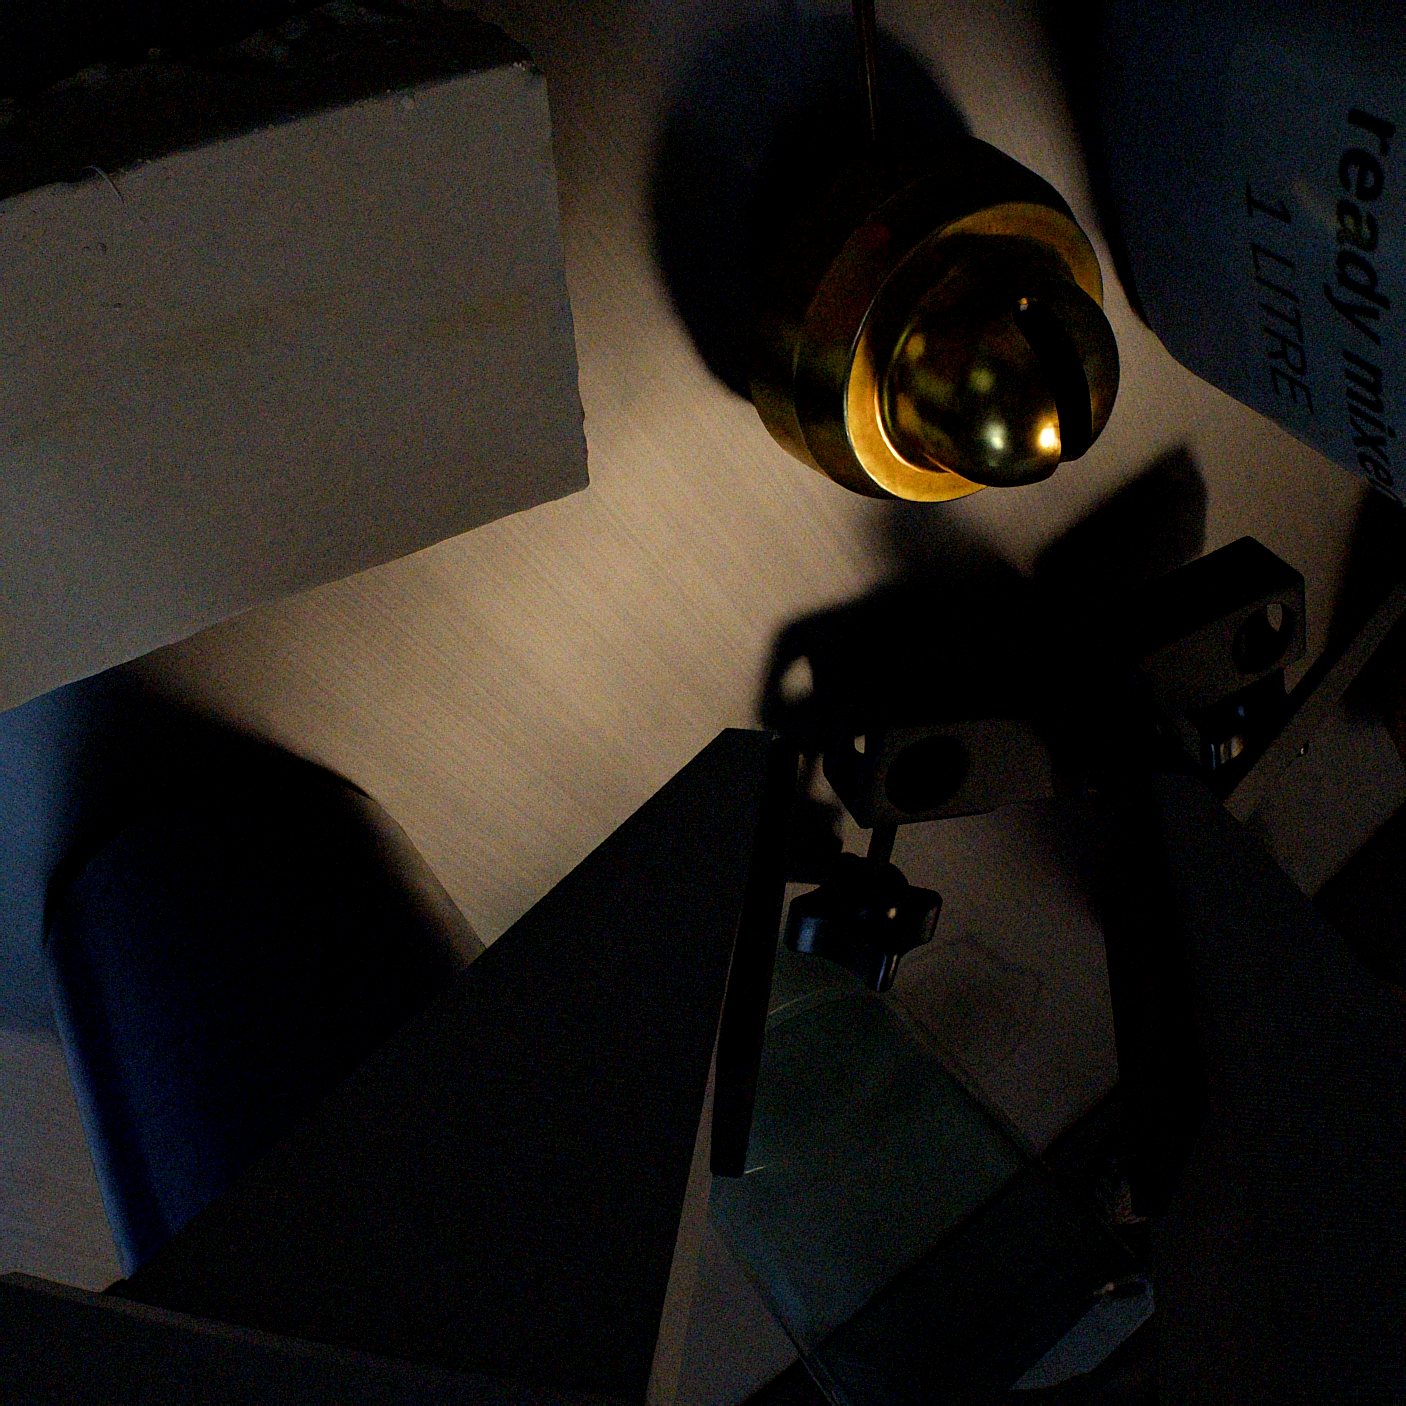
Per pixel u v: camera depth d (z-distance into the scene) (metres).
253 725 0.214
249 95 0.135
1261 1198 0.066
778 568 0.253
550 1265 0.062
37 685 0.146
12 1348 0.052
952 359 0.190
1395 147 0.172
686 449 0.227
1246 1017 0.078
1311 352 0.215
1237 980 0.081
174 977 0.185
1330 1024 0.078
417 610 0.218
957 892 0.353
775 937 0.095
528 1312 0.059
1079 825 0.366
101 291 0.127
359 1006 0.180
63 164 0.124
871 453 0.207
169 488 0.142
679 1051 0.075
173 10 0.148
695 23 0.183
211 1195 0.161
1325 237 0.192
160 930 0.192
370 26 0.153
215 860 0.200
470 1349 0.057
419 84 0.133
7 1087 0.229
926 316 0.193
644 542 0.234
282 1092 0.168
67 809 0.204
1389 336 0.194
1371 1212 0.065
